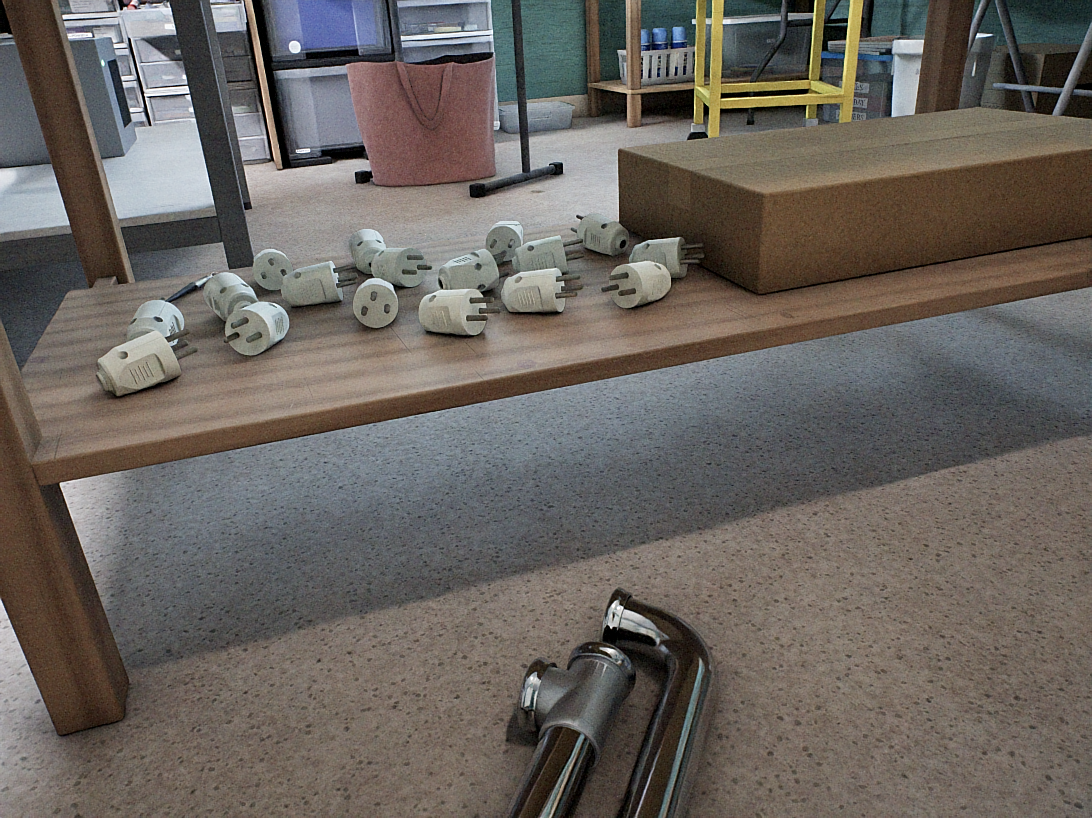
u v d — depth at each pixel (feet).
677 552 2.543
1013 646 2.111
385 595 2.431
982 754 1.823
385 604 2.394
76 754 1.959
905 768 1.802
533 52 11.635
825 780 1.785
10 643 2.328
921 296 2.367
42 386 2.114
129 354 2.006
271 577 2.539
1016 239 2.695
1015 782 1.756
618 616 2.076
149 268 5.849
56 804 1.835
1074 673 2.019
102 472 1.796
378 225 6.655
